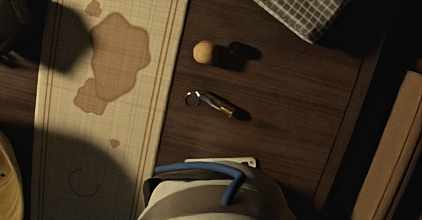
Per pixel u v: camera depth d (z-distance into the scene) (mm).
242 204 125
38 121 632
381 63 1337
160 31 584
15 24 506
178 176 161
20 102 624
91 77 608
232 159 639
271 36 583
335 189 899
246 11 573
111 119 628
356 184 744
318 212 673
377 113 732
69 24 583
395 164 603
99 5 574
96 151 646
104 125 631
